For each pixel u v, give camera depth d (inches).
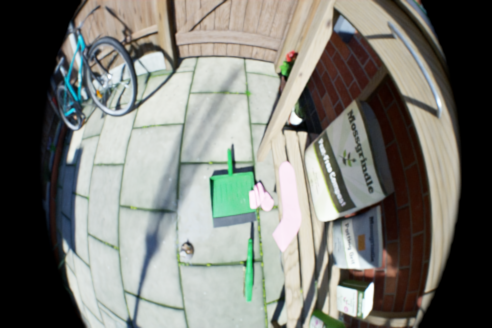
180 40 31.91
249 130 35.31
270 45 38.65
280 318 21.53
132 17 17.70
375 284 12.42
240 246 26.02
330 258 19.40
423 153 2.23
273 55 42.77
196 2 24.09
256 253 26.13
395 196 12.42
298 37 33.69
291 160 24.04
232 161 31.84
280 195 21.52
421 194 6.82
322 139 19.30
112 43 12.35
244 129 35.10
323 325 11.53
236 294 22.39
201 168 29.57
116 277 15.14
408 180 9.81
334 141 16.72
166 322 15.99
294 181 22.67
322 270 18.46
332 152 17.05
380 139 12.40
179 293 19.78
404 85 2.96
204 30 31.89
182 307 18.77
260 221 28.57
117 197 22.00
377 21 3.30
